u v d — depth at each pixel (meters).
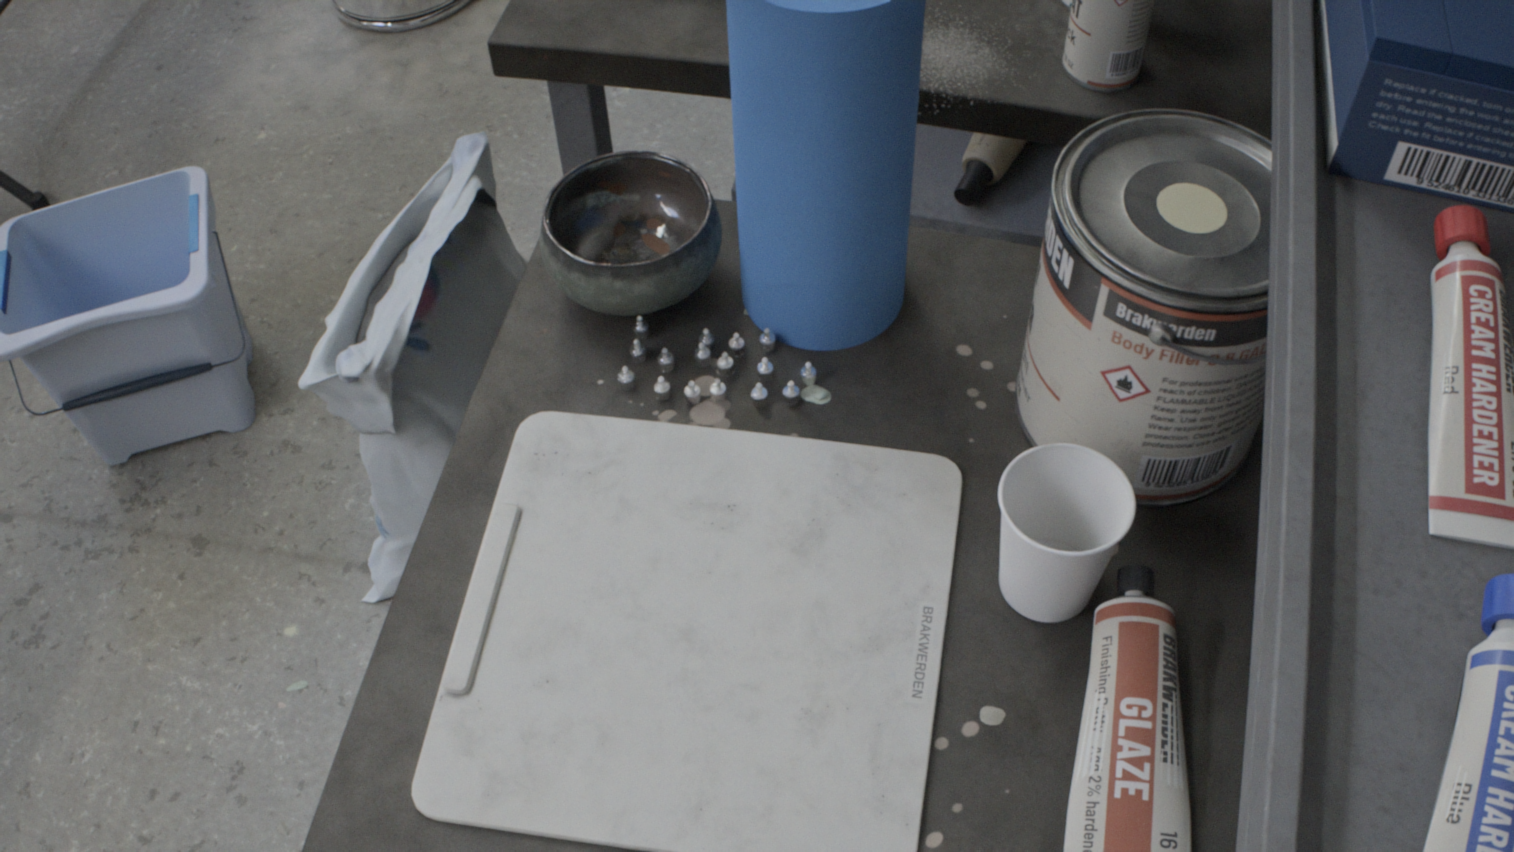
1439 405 0.510
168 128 2.366
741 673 0.872
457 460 0.943
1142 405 0.840
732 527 0.914
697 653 0.877
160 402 1.953
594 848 0.832
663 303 0.954
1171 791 0.825
